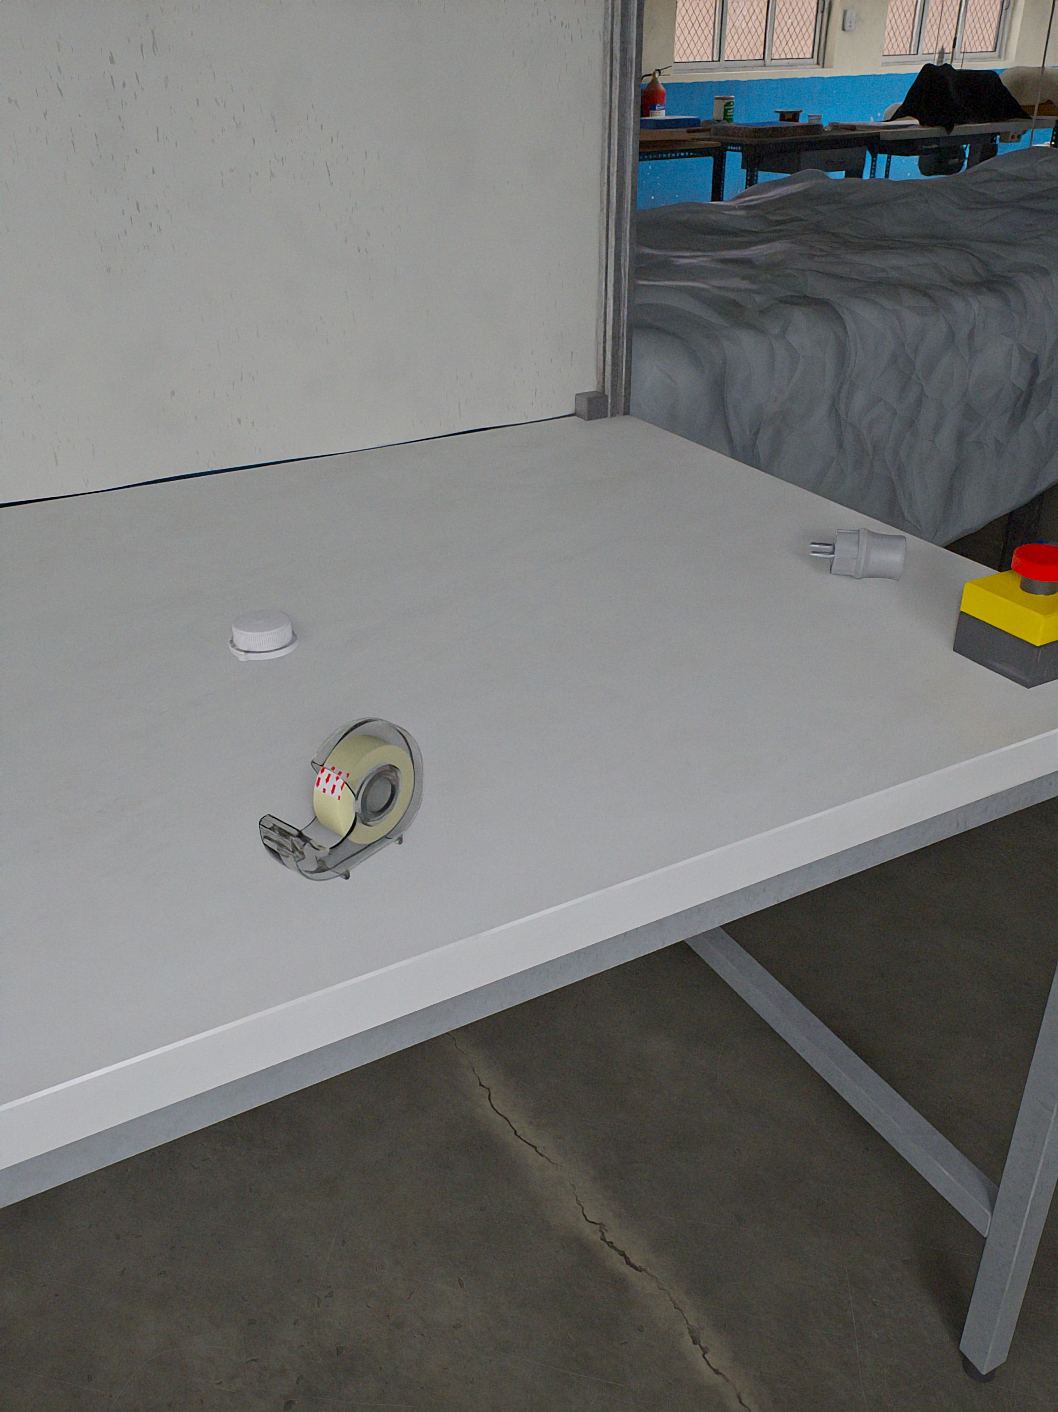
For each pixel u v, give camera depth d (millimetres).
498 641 880
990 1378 1205
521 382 1365
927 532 2224
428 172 1213
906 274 2125
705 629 894
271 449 1261
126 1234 1366
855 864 732
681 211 2622
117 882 631
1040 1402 1190
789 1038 1353
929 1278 1306
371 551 1040
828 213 2568
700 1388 1203
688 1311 1275
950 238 2355
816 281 2037
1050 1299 1285
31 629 907
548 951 618
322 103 1139
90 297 1114
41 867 644
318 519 1111
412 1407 1190
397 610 930
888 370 1985
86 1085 514
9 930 598
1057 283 2142
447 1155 1454
